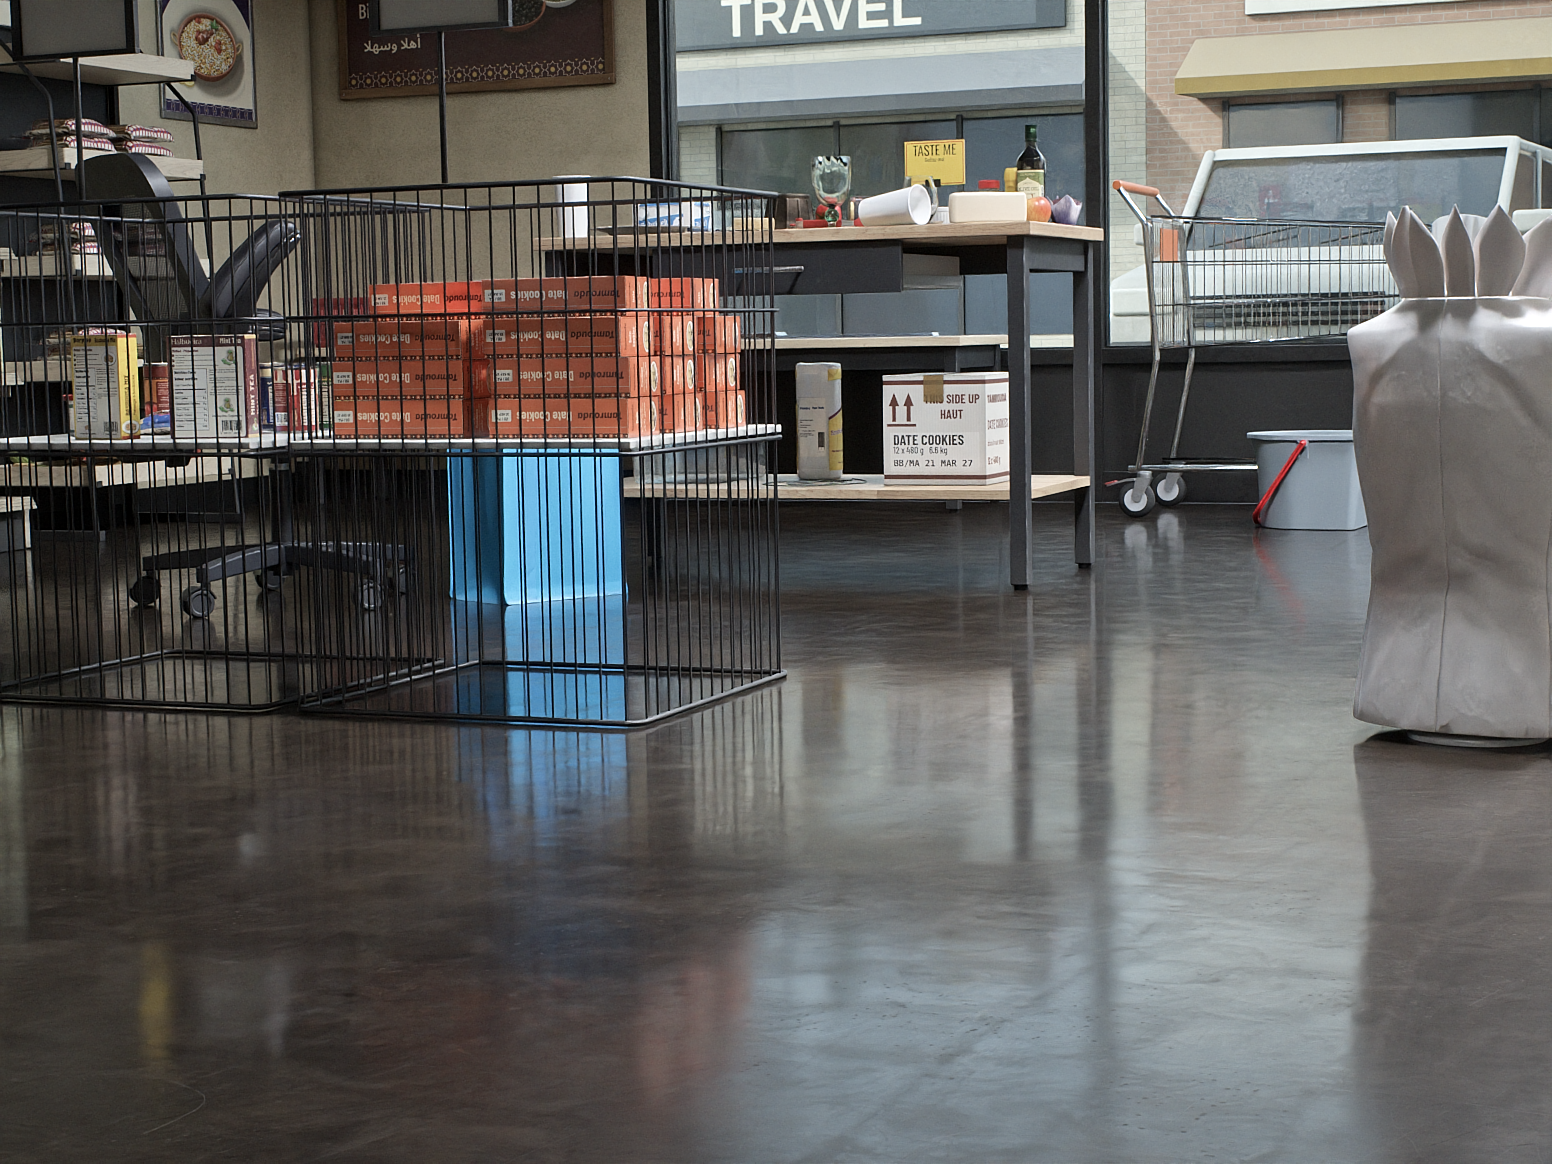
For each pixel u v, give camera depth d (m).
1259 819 2.978
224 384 4.105
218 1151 1.829
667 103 8.883
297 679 3.975
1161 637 4.732
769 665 4.442
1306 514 7.114
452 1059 2.051
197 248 8.738
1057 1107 1.894
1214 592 5.507
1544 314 3.365
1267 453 7.165
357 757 3.547
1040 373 8.451
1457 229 3.380
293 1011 2.208
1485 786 3.160
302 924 2.537
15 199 7.840
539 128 9.033
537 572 5.577
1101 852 2.809
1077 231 5.855
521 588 4.476
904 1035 2.095
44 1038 2.137
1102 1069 1.988
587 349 3.814
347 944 2.449
